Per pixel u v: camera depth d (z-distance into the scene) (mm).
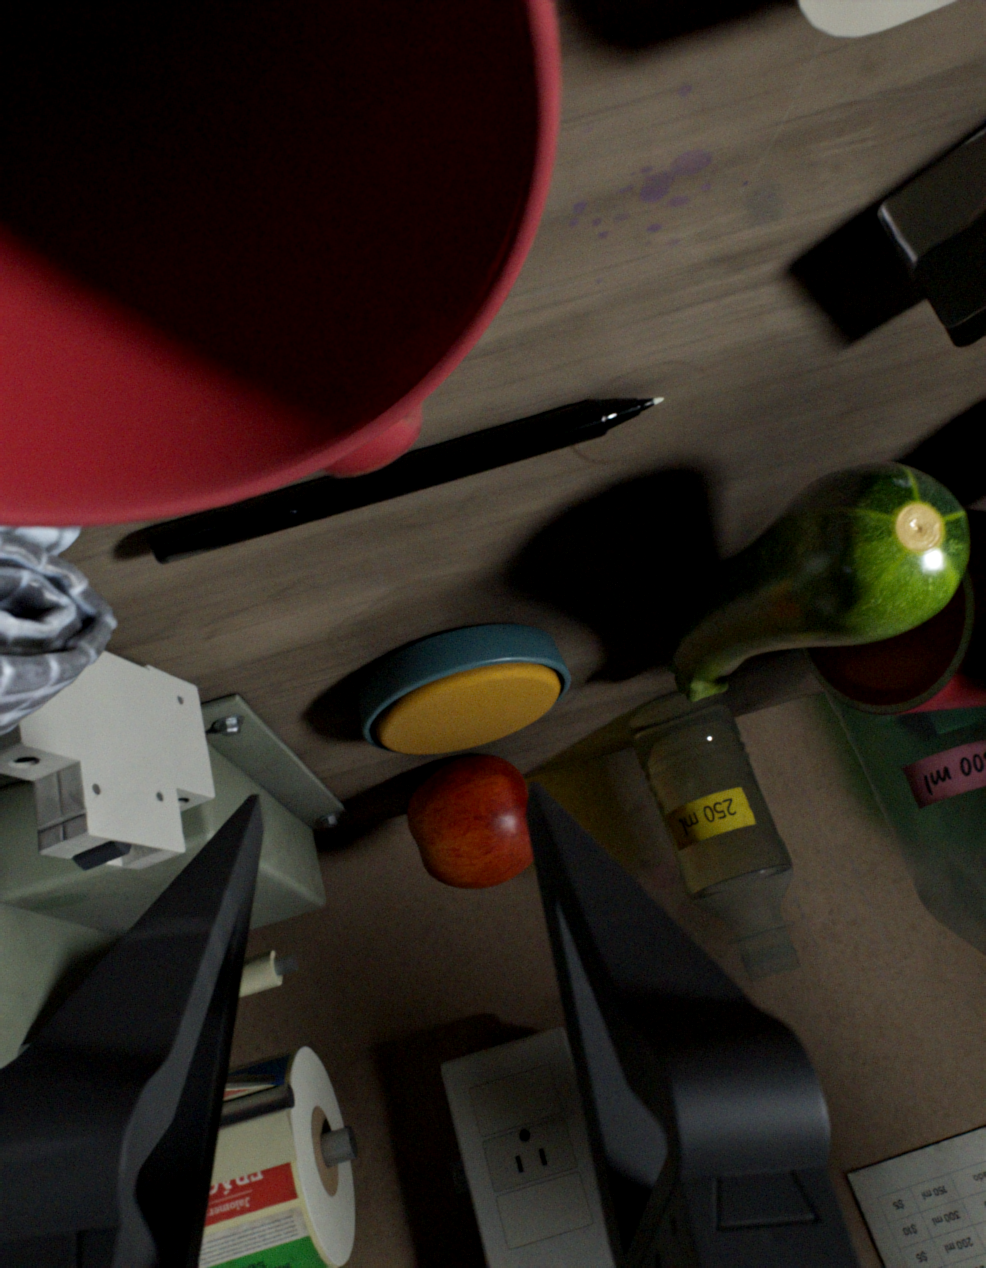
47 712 285
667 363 270
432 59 99
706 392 287
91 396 113
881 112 212
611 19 176
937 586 263
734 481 339
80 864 296
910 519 260
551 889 173
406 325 103
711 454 319
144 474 109
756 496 353
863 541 261
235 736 410
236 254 121
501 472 295
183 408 113
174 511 109
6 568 207
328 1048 569
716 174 215
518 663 384
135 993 138
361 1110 555
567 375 262
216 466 110
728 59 190
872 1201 514
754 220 230
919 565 260
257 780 465
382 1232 531
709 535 371
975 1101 529
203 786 346
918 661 361
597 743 576
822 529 269
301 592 327
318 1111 453
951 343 299
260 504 268
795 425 317
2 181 124
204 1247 400
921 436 346
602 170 205
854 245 247
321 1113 457
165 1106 128
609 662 462
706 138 205
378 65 110
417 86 103
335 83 118
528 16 69
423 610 362
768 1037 127
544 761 580
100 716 307
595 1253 484
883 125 215
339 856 612
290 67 125
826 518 268
